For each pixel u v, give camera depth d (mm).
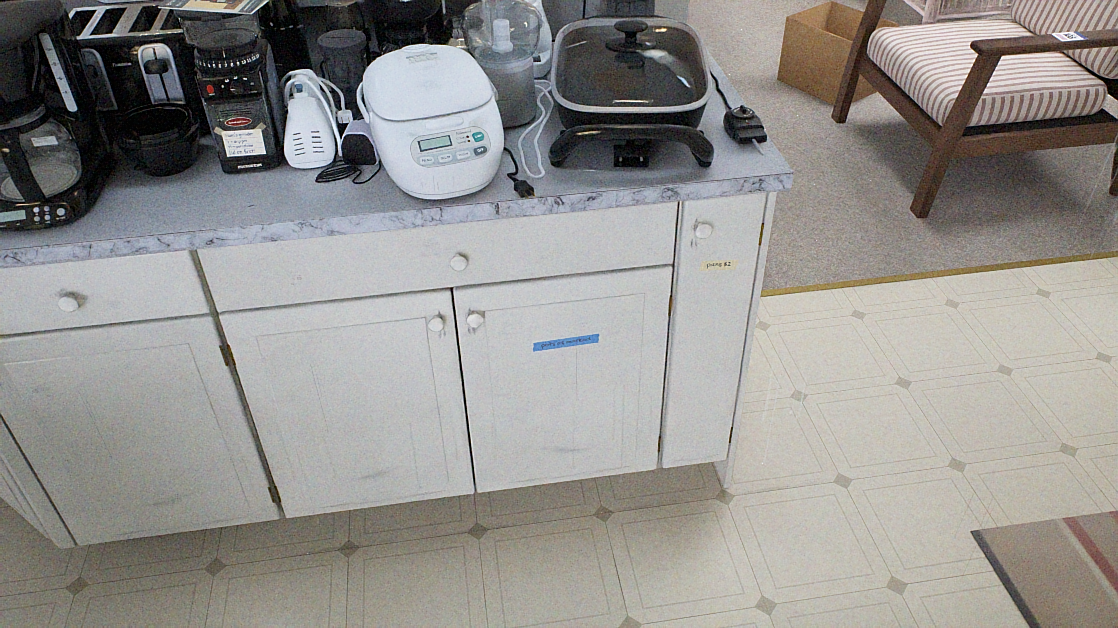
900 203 3218
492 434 1969
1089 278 2859
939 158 2997
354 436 1903
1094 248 2985
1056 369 2536
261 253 1588
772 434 2362
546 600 1988
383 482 2007
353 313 1702
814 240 3048
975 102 2867
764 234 1742
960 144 2988
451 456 1992
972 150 3011
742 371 1973
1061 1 3176
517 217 1599
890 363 2567
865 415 2410
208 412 1797
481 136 1518
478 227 1625
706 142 1581
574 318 1792
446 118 1517
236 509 1987
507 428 1960
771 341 2649
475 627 1940
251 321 1677
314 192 1601
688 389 1976
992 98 2969
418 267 1659
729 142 1717
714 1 4783
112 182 1639
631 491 2222
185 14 1490
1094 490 2201
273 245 1582
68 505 1903
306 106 1630
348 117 1693
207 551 2104
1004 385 2490
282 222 1530
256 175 1650
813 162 3453
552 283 1732
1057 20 3189
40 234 1511
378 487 2015
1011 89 2982
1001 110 2992
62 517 1924
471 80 1546
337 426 1877
